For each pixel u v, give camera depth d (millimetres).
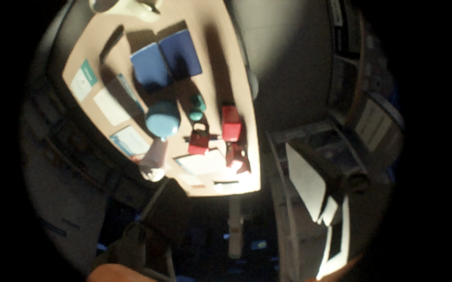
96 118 374
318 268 242
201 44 217
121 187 2271
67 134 1228
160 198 58
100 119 377
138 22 167
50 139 642
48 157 650
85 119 1355
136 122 382
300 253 531
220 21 179
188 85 289
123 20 154
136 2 83
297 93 983
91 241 920
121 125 396
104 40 178
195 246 4491
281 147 1181
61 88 877
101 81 264
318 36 548
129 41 197
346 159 886
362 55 256
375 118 332
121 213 4465
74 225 780
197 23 183
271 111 1165
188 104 328
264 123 1282
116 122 384
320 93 927
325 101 976
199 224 3919
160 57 225
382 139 264
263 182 2213
